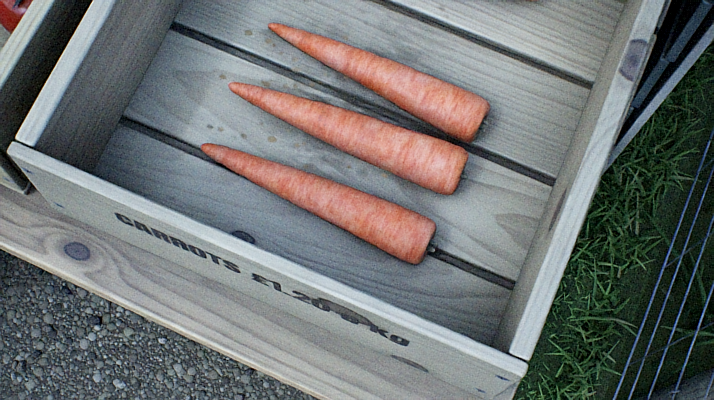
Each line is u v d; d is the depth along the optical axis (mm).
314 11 735
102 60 629
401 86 691
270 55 723
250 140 704
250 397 1412
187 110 709
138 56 687
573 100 720
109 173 694
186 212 688
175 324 675
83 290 1449
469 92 691
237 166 686
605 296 1460
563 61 728
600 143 592
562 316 1458
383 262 682
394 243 659
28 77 620
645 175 1521
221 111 710
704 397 999
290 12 734
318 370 668
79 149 653
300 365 669
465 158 672
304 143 704
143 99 711
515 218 693
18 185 675
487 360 553
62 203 650
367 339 638
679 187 1482
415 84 690
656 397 1186
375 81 698
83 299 1445
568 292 1468
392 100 701
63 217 694
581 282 1473
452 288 678
